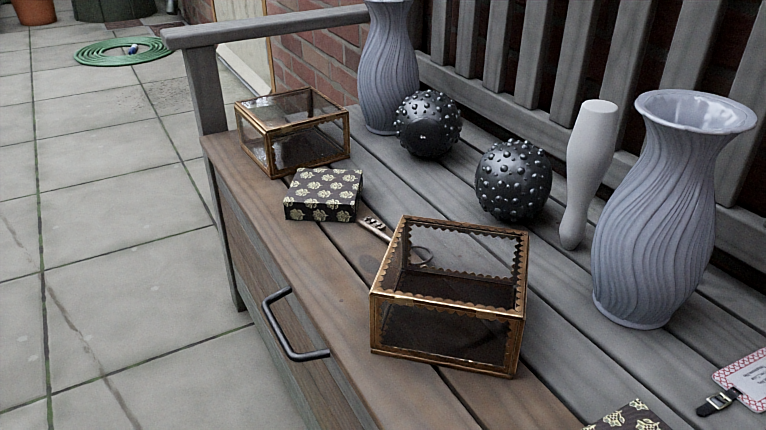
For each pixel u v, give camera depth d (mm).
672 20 693
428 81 1132
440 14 1043
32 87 2572
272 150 873
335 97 1725
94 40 3221
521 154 726
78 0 3519
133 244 1530
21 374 1148
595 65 815
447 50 1071
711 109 537
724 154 633
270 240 758
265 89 2349
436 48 1085
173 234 1569
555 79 893
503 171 725
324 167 934
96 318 1286
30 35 3318
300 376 882
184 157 1969
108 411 1071
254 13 2261
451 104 898
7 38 3266
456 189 871
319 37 1708
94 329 1256
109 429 1037
